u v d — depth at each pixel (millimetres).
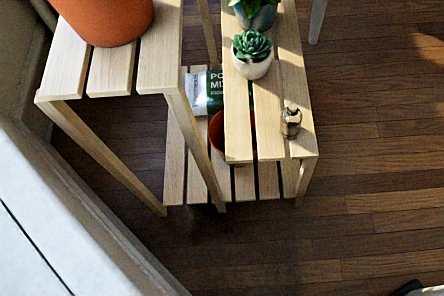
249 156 677
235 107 729
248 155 678
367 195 1031
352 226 992
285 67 771
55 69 460
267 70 748
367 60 1257
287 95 738
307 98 733
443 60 1246
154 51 468
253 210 1023
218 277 943
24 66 1054
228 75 767
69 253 359
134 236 990
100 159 629
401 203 1017
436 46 1276
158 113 1185
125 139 1144
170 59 461
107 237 763
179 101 472
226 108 728
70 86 447
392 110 1159
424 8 1365
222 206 959
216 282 937
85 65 469
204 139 1002
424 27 1320
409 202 1017
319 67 1250
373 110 1162
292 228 995
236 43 710
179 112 498
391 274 929
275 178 941
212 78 1033
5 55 970
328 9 1377
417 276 922
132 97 1218
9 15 993
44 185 397
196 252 974
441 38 1293
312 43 1288
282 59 782
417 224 987
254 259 961
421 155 1083
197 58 1288
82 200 855
